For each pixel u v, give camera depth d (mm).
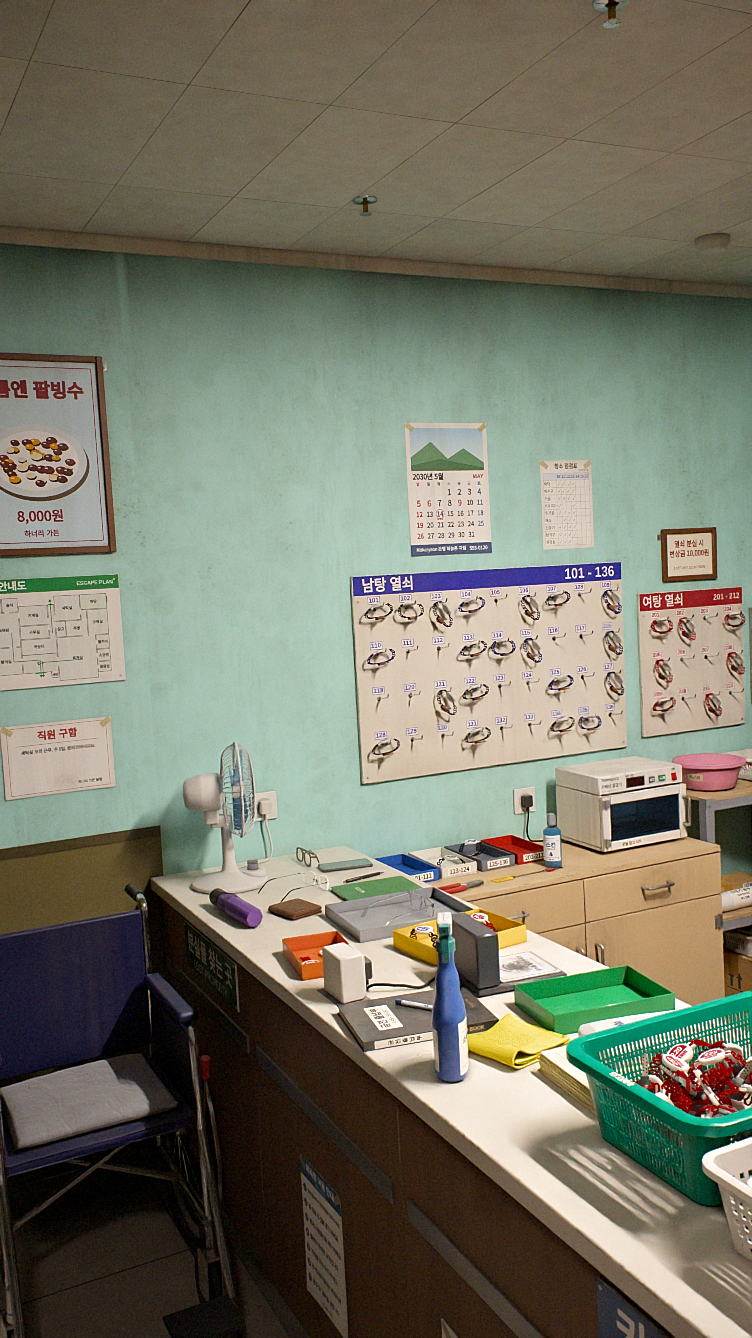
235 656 3408
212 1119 2844
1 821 3138
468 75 2275
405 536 3636
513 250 3549
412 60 2196
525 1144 1693
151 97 2301
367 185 2883
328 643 3539
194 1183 3307
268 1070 2594
